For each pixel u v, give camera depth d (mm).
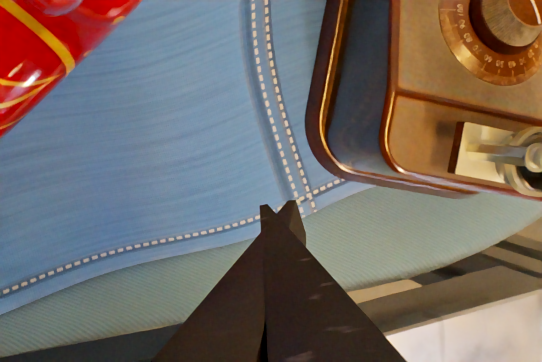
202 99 326
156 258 326
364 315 101
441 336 354
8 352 317
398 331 348
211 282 338
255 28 330
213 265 337
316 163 343
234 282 116
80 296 321
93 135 313
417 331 350
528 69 307
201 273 336
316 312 104
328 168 343
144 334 936
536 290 370
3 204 305
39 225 310
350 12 327
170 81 321
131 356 934
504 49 296
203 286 337
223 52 327
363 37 311
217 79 327
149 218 323
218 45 326
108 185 317
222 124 329
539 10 288
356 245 357
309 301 107
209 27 324
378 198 358
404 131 287
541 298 369
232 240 335
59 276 314
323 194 346
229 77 328
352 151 312
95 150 314
